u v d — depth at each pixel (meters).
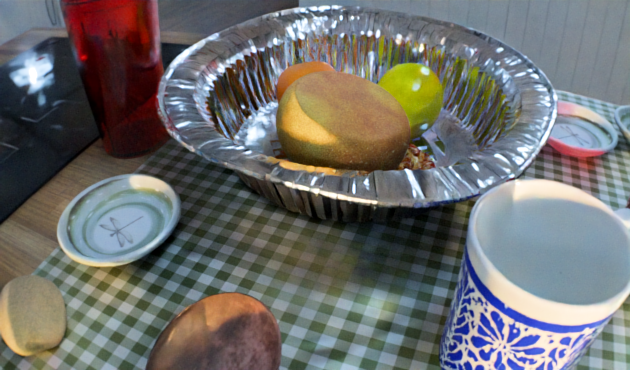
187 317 0.242
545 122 0.319
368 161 0.311
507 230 0.238
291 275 0.304
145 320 0.271
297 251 0.322
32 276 0.247
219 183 0.382
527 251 0.246
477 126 0.429
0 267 0.298
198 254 0.318
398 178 0.266
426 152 0.412
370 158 0.311
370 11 0.515
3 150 0.423
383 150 0.313
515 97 0.371
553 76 1.776
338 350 0.258
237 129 0.438
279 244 0.327
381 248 0.324
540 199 0.227
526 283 0.259
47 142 0.432
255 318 0.237
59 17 2.500
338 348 0.259
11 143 0.434
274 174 0.269
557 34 1.671
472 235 0.193
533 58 1.769
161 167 0.400
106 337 0.258
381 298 0.289
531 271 0.253
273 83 0.487
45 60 0.626
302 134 0.309
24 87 0.550
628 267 0.181
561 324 0.165
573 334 0.169
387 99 0.352
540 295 0.257
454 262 0.312
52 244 0.321
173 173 0.393
